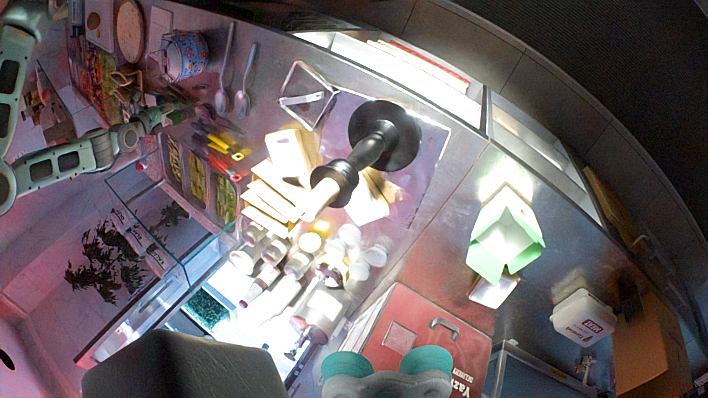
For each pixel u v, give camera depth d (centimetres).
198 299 452.3
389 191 65.2
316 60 55.0
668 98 65.1
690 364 36.1
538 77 100.6
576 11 74.3
